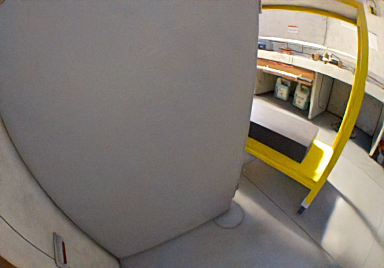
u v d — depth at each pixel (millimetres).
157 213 471
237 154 513
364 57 233
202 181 493
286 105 1719
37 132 211
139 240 510
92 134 267
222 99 371
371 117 1003
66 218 310
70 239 276
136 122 300
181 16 237
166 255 554
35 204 207
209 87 338
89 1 159
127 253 527
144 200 414
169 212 498
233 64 337
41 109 200
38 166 234
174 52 267
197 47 281
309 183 559
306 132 674
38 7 115
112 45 214
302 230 563
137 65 249
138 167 352
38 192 235
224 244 581
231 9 266
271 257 496
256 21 308
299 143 611
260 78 1903
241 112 425
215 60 312
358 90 298
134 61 244
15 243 96
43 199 244
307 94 1506
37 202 217
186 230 629
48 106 205
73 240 287
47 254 163
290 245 519
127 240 478
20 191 174
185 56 280
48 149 234
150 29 228
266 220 649
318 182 519
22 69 153
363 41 207
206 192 538
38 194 232
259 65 1612
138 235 490
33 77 171
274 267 455
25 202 177
